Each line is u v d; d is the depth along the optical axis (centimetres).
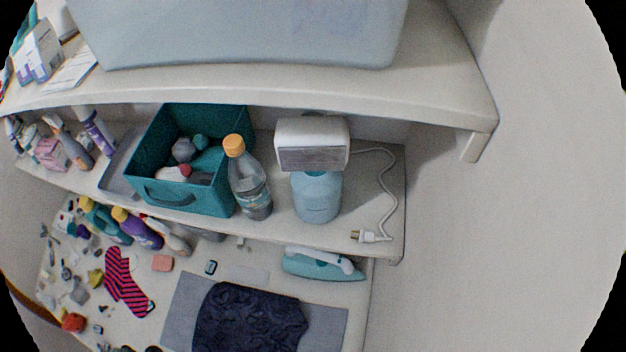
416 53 24.4
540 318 10.0
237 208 58.1
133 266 94.2
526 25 13.8
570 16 7.9
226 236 100.4
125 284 89.2
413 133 57.0
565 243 9.7
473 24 24.3
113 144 66.7
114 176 64.5
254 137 67.1
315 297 87.5
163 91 23.7
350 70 22.8
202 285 89.9
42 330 74.0
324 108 22.5
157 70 25.4
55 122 50.4
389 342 45.9
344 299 86.6
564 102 10.6
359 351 75.9
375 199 57.8
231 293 80.7
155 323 81.3
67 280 87.6
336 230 54.3
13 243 69.5
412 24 28.4
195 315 83.4
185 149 62.3
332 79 22.1
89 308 81.5
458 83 21.7
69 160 67.9
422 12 30.8
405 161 63.4
